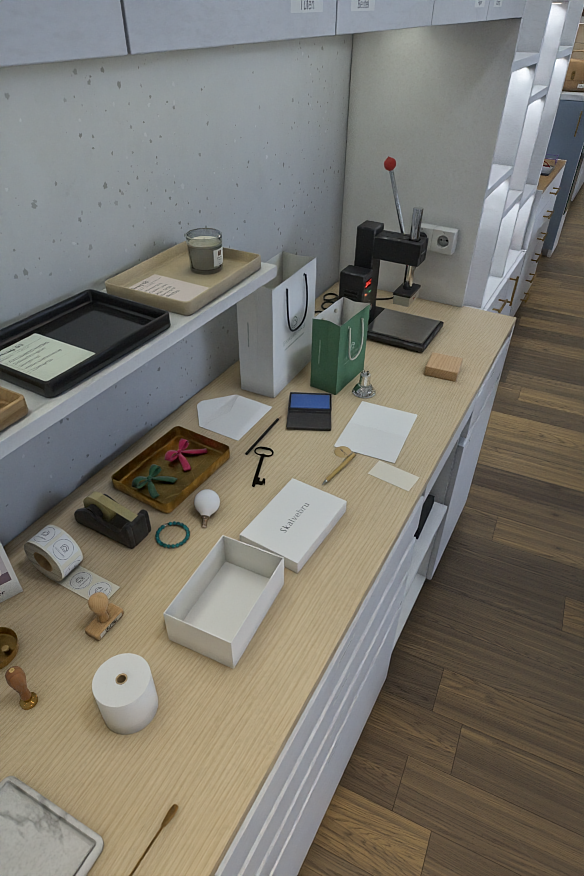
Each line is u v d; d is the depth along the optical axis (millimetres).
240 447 1329
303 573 1040
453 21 1026
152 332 943
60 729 816
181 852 700
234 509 1168
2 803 732
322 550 1084
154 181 1143
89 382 841
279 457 1301
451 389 1534
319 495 1160
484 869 1449
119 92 1003
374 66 1673
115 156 1038
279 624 955
